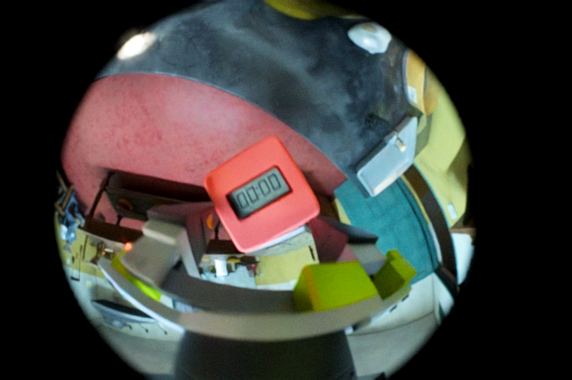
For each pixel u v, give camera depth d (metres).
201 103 0.636
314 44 0.060
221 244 1.185
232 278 3.429
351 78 0.099
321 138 0.208
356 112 0.156
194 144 0.905
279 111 0.154
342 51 0.060
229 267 3.328
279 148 0.079
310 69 0.097
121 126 0.421
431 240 0.557
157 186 1.131
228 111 0.755
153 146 0.750
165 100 0.496
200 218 0.062
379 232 1.302
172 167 1.014
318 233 0.083
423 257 0.605
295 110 0.155
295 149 1.207
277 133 1.016
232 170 0.081
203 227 0.065
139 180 0.954
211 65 0.077
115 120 0.337
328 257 0.063
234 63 0.083
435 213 0.947
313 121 0.175
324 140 0.213
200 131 0.826
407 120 0.131
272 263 3.297
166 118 0.616
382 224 1.278
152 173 0.967
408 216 0.944
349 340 0.937
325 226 0.074
